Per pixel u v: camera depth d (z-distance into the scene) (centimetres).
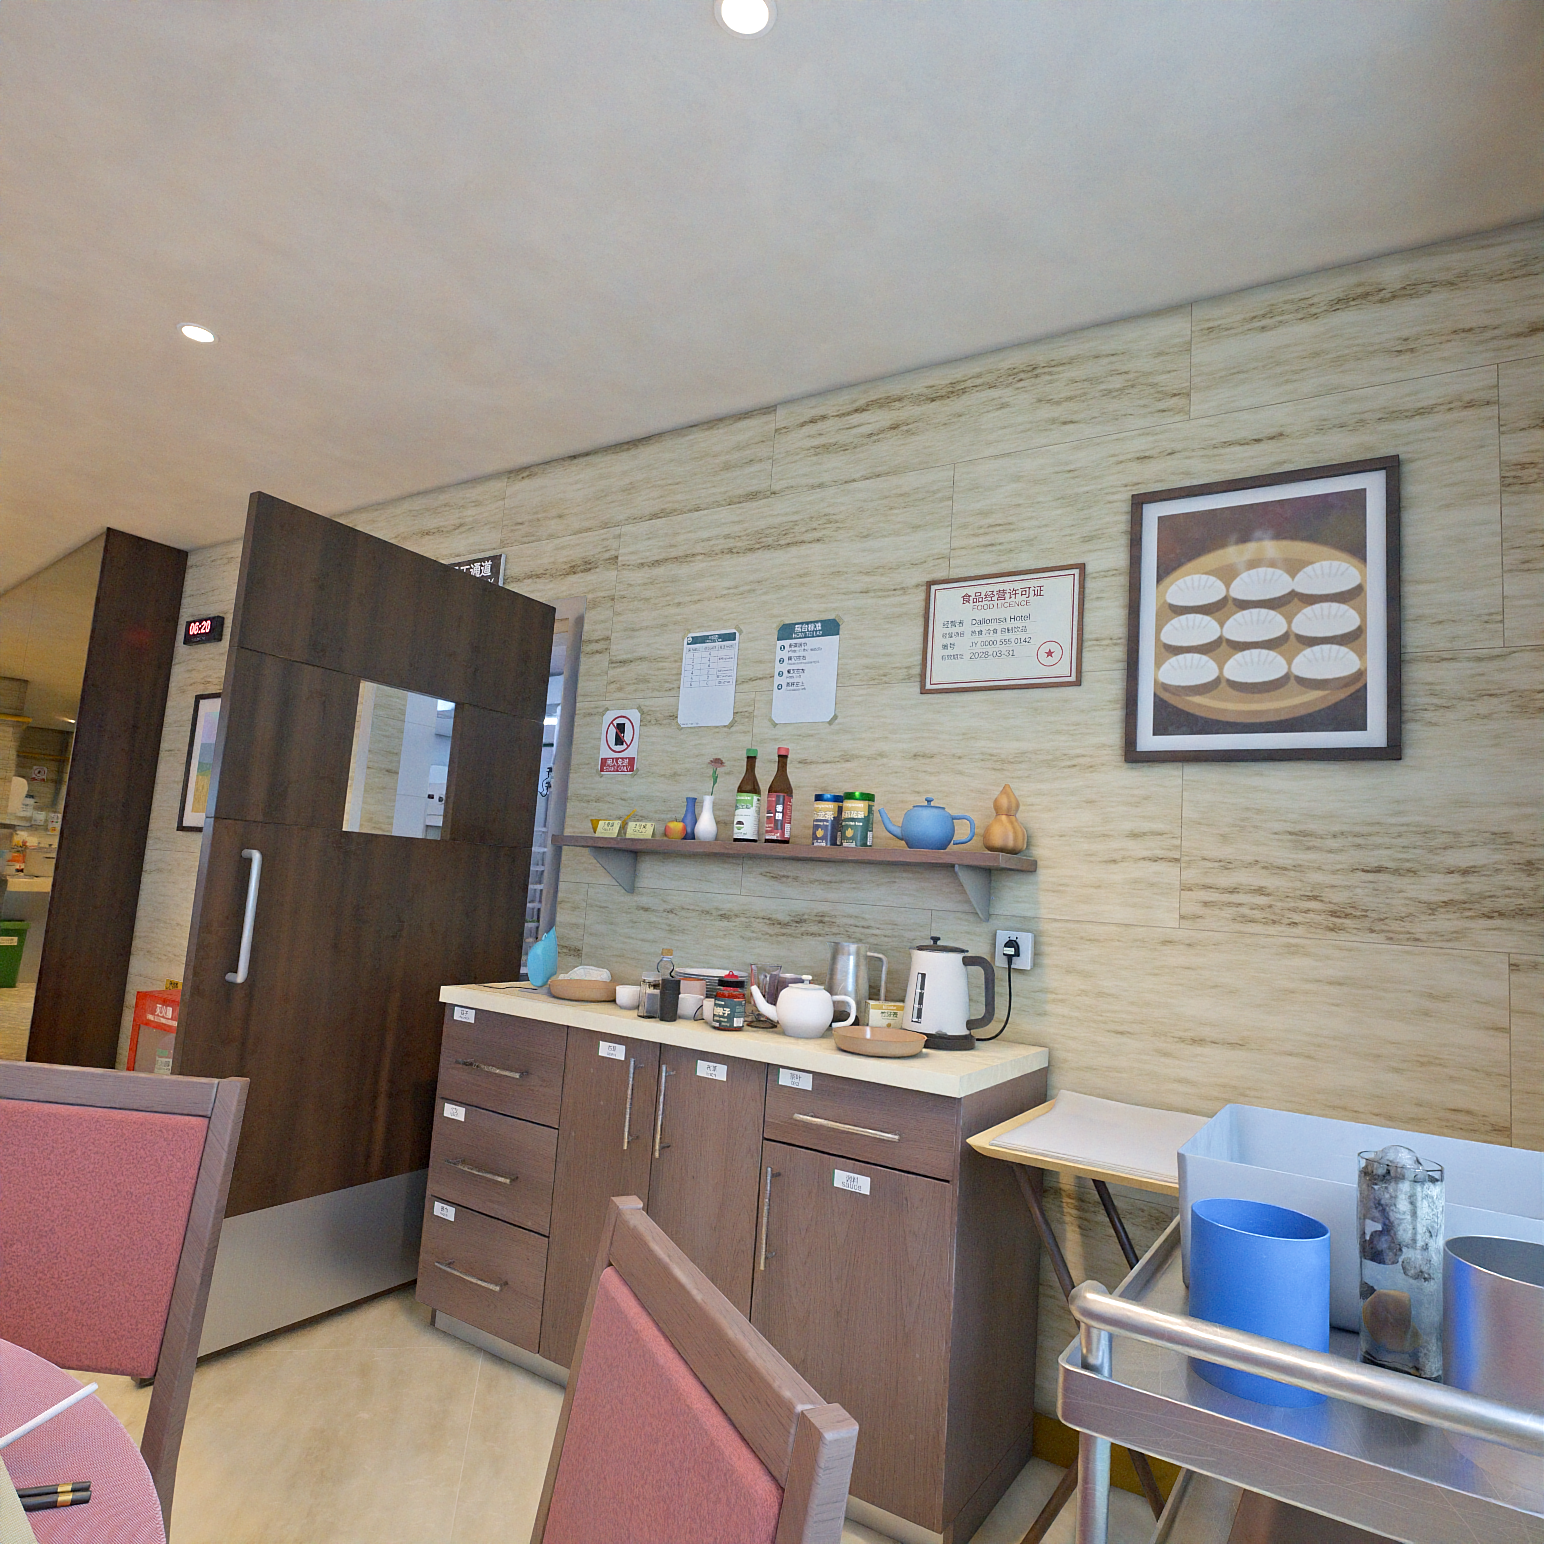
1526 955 185.5
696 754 300.3
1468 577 198.8
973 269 230.5
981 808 248.5
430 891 289.2
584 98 187.3
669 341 270.7
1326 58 166.8
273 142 204.3
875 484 278.7
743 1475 60.9
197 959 231.2
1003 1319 204.4
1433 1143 120.5
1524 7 154.6
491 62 180.2
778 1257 202.6
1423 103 174.4
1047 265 227.1
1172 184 198.8
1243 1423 71.1
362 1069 269.4
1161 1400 74.1
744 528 302.2
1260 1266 80.5
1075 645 240.9
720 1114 215.0
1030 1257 218.8
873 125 189.1
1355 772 205.0
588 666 330.4
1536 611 191.9
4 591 600.4
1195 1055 214.1
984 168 198.2
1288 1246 80.2
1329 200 199.9
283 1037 249.7
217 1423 209.6
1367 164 189.6
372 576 272.3
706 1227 213.0
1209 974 214.8
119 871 467.2
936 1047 215.4
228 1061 237.5
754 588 297.0
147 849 475.8
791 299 247.4
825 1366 193.8
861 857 236.8
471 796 302.5
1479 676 195.5
